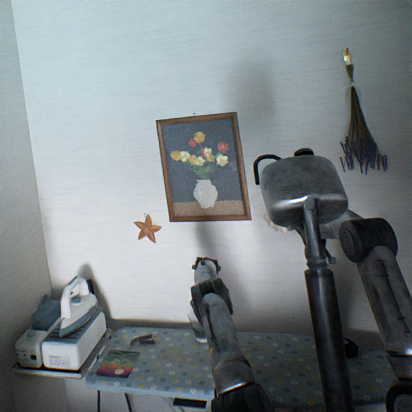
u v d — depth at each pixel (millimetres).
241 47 1989
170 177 2099
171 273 2116
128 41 2163
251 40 1975
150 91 2132
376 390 1478
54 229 2317
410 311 1006
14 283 2062
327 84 1877
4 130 2159
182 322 2103
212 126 2030
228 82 2011
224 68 2016
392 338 999
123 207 2189
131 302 2185
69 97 2273
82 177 2258
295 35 1915
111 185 2207
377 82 1816
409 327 989
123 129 2180
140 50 2144
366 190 1837
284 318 1953
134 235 2173
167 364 1767
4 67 2233
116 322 2213
